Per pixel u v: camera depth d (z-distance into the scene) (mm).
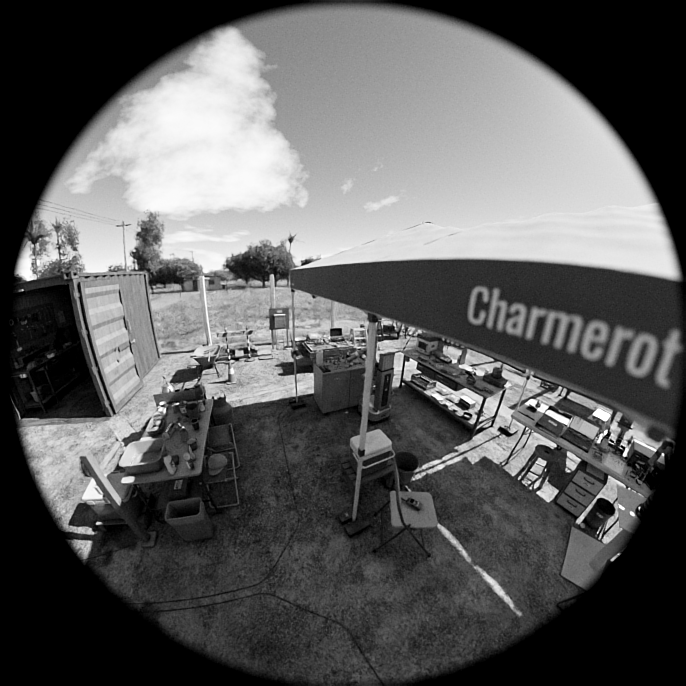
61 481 1321
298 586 1192
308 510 1862
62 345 3101
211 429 2285
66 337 3325
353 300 1286
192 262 29714
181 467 1422
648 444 2043
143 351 4176
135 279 3860
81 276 2064
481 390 2715
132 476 1210
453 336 666
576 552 1108
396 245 1522
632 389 246
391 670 649
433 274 709
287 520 1737
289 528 1661
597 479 1324
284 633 856
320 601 1100
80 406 2617
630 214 531
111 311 2754
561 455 2352
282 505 1885
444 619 934
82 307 2096
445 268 658
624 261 281
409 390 4309
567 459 2257
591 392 320
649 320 214
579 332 337
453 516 1781
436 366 3426
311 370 5034
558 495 1710
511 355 492
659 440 194
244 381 4310
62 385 2761
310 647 788
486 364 5846
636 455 1172
